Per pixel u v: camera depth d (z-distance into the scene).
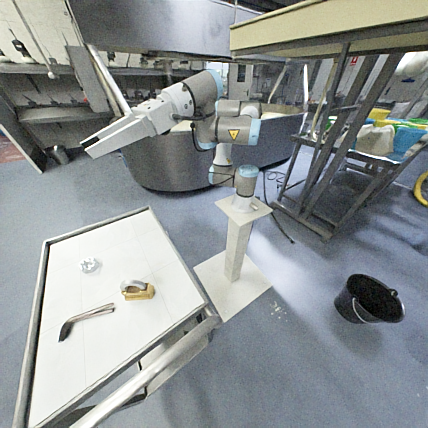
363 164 3.163
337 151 1.218
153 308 0.436
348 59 4.500
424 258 1.494
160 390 0.850
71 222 1.835
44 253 0.553
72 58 1.294
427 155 3.571
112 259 0.553
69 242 0.609
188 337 0.311
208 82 0.328
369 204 2.141
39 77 2.699
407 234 1.726
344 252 1.540
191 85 0.313
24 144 2.592
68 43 2.674
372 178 2.712
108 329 0.399
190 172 1.953
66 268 0.525
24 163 3.089
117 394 0.254
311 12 0.533
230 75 4.475
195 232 1.728
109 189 2.386
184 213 1.972
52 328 0.399
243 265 1.412
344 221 1.510
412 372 0.909
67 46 1.248
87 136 3.487
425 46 0.669
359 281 1.117
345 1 0.466
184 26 1.570
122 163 3.121
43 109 2.683
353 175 2.793
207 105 0.353
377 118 1.689
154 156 1.774
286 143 2.732
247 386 0.863
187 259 1.469
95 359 0.356
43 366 0.347
